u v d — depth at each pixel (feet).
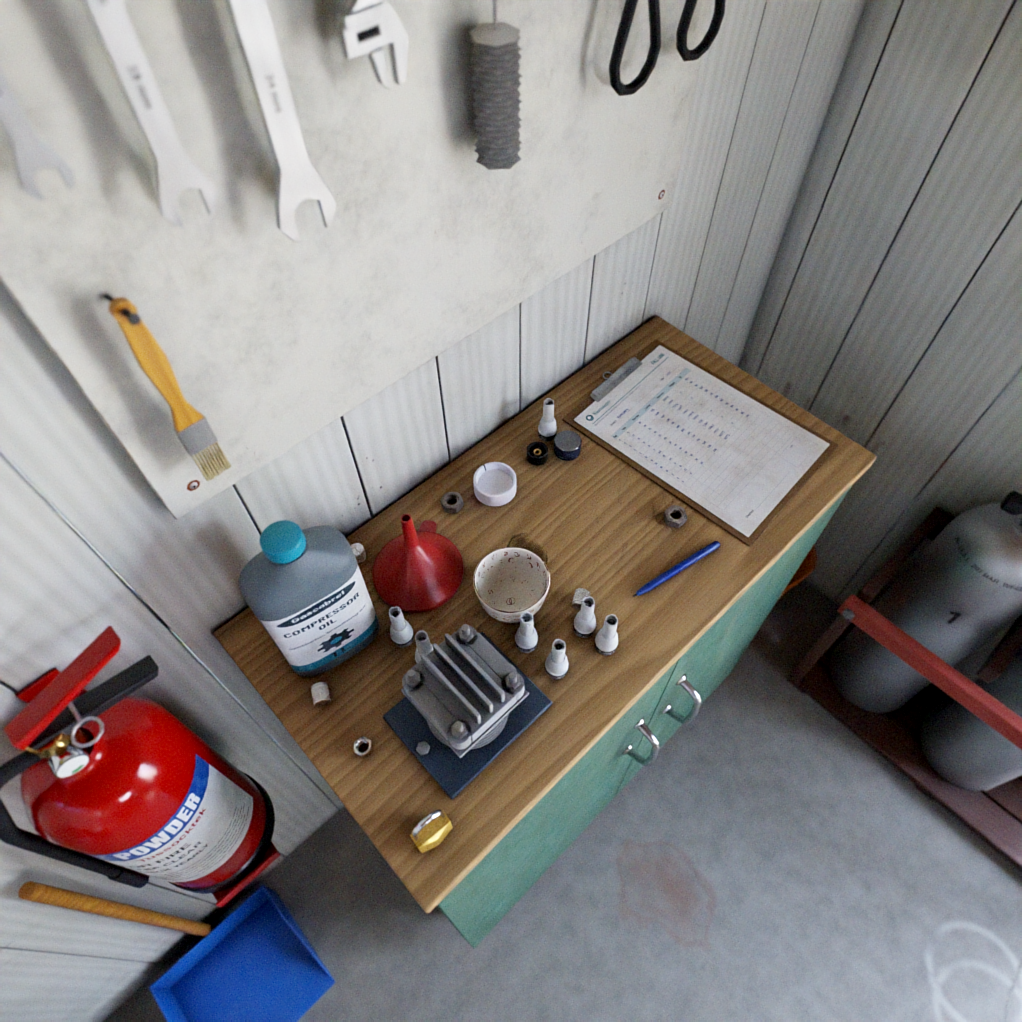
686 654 3.089
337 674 2.773
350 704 2.707
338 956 4.785
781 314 4.862
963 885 5.016
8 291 1.620
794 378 5.095
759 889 4.997
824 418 5.109
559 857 5.107
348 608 2.535
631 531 3.130
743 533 3.107
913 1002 4.651
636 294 3.640
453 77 2.012
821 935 4.849
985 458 4.378
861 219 4.085
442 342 2.685
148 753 2.308
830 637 4.947
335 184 1.956
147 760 2.298
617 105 2.563
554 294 3.129
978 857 5.113
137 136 1.550
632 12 2.177
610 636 2.707
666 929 4.865
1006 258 3.663
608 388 3.576
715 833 5.193
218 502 2.473
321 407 2.446
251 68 1.514
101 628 2.460
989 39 3.213
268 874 5.055
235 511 2.559
